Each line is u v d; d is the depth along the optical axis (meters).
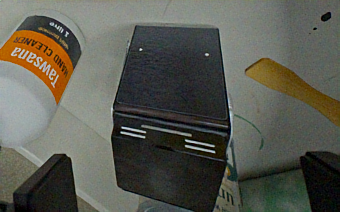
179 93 0.205
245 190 0.358
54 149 0.397
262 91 0.289
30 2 0.341
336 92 0.260
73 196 0.113
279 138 0.317
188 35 0.259
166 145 0.177
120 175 0.218
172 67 0.229
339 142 0.290
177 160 0.178
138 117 0.200
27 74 0.251
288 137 0.312
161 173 0.194
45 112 0.250
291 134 0.308
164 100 0.203
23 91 0.240
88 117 0.438
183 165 0.179
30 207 0.083
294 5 0.229
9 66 0.254
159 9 0.279
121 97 0.214
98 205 0.388
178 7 0.270
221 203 0.268
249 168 0.366
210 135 0.177
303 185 0.305
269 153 0.337
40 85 0.252
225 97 0.194
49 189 0.093
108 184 0.412
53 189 0.096
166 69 0.229
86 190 0.388
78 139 0.427
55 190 0.098
